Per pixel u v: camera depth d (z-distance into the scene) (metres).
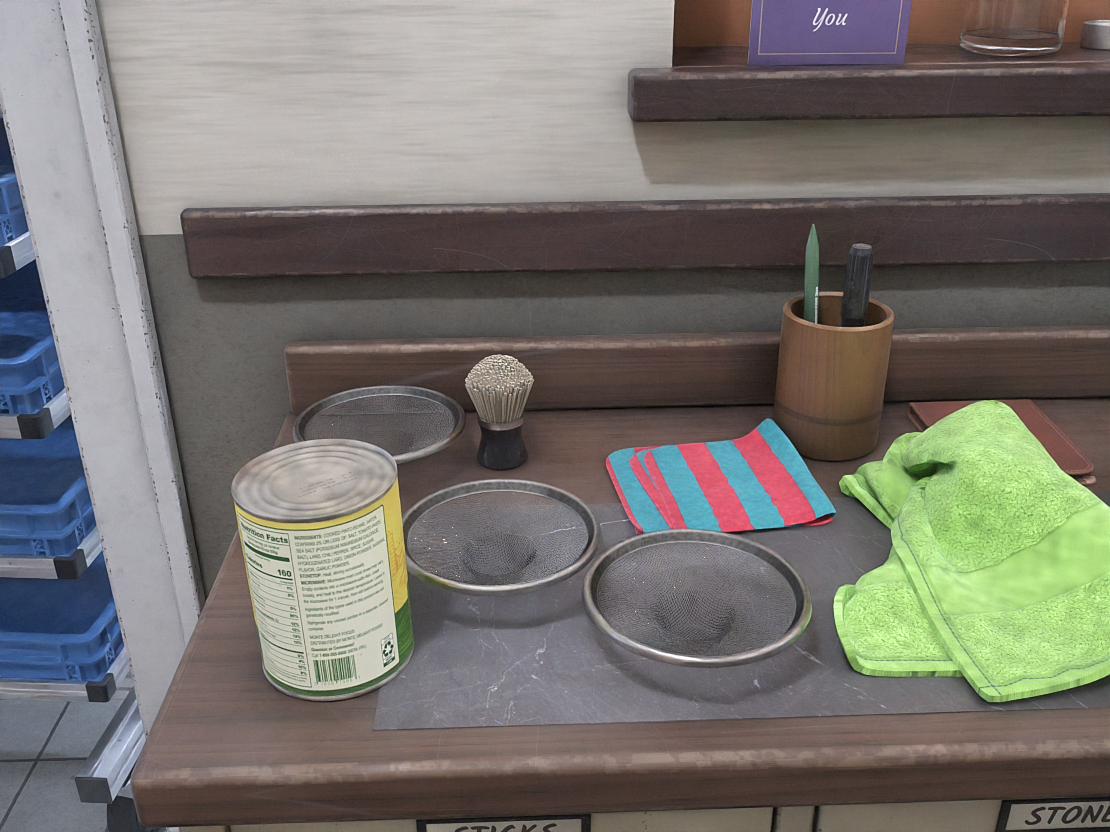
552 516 0.661
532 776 0.476
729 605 0.551
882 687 0.518
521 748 0.483
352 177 0.746
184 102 0.720
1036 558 0.572
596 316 0.798
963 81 0.703
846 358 0.687
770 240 0.763
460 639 0.553
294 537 0.471
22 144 0.713
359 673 0.510
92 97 0.696
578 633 0.557
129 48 0.704
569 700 0.511
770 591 0.589
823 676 0.525
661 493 0.676
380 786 0.475
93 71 0.689
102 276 0.754
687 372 0.783
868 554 0.621
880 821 0.515
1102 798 0.512
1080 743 0.485
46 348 1.191
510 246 0.758
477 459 0.722
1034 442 0.623
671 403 0.794
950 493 0.597
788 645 0.500
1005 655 0.525
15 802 1.546
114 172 0.718
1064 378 0.797
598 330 0.803
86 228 0.739
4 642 1.313
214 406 0.819
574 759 0.478
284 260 0.756
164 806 0.476
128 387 0.792
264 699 0.514
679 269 0.772
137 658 0.900
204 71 0.712
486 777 0.475
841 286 0.795
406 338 0.800
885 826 0.517
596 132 0.739
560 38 0.711
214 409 0.820
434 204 0.750
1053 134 0.751
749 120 0.712
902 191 0.765
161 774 0.472
